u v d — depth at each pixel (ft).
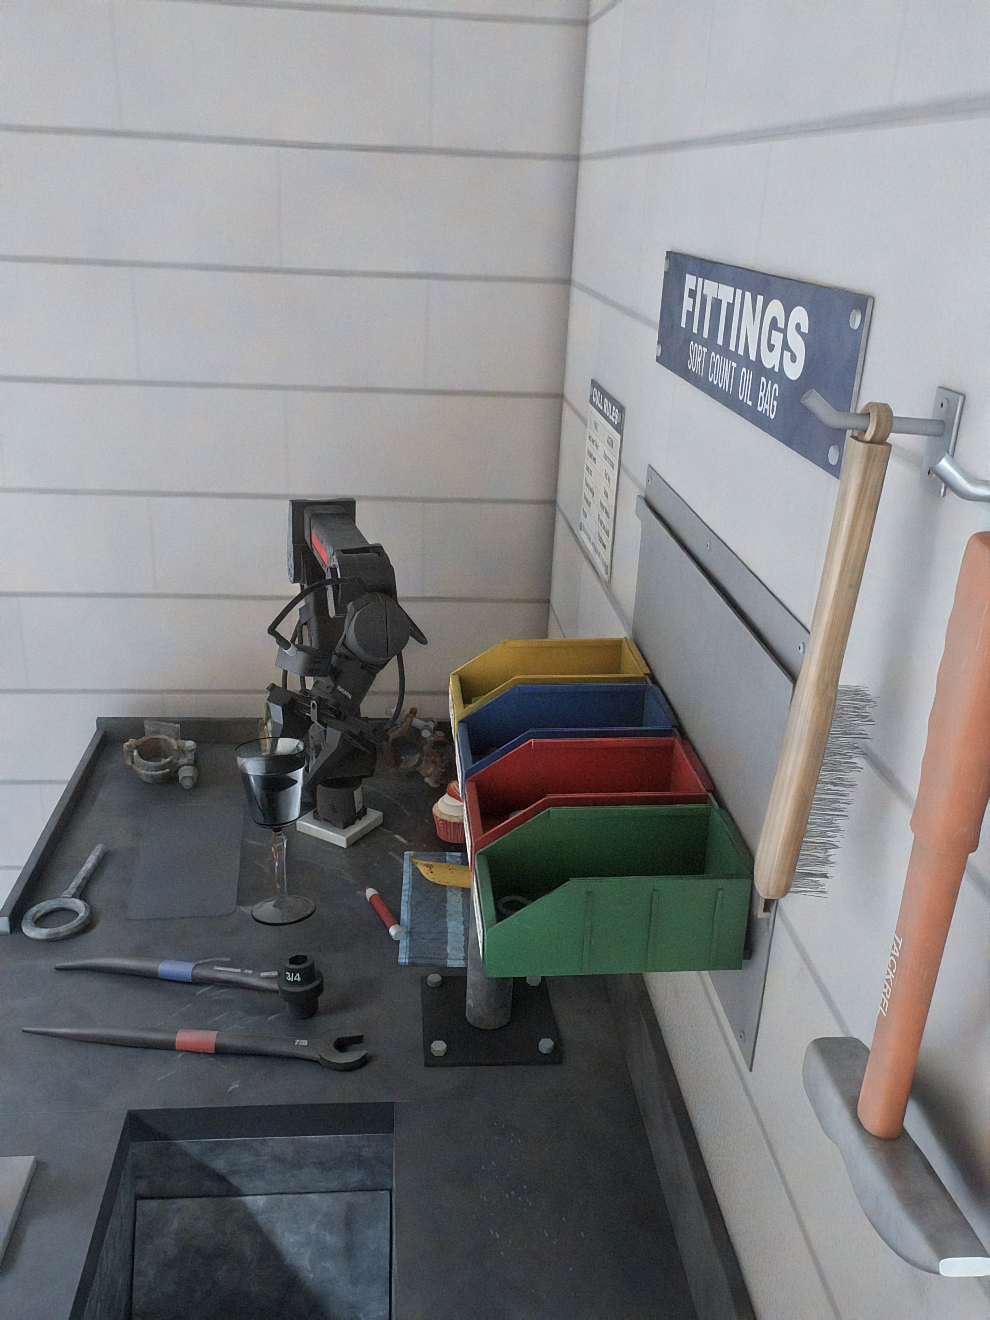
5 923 4.459
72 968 4.290
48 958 4.359
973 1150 1.760
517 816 2.990
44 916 4.601
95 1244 3.278
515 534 5.980
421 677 6.238
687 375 3.364
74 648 6.021
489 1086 3.831
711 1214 3.019
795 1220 2.498
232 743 6.070
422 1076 3.861
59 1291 3.080
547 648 4.033
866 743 2.144
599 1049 4.018
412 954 4.443
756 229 2.803
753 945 2.758
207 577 5.935
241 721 6.023
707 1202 3.054
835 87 2.328
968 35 1.807
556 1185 3.465
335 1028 4.003
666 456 3.656
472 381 5.672
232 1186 3.829
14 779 6.271
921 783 1.594
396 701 6.279
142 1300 3.736
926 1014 1.697
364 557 4.420
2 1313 3.018
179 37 5.032
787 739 2.057
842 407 2.236
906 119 2.013
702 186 3.279
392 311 5.520
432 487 5.853
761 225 2.766
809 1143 2.418
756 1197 2.752
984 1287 1.731
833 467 2.277
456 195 5.352
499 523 5.951
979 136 1.768
